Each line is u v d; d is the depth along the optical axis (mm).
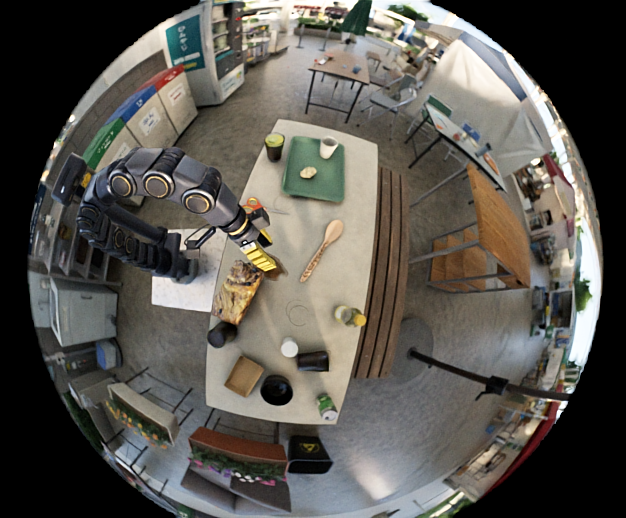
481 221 562
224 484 485
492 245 551
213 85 1107
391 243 1083
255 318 622
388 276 1046
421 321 1440
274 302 642
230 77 1213
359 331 680
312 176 740
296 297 659
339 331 667
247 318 616
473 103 1145
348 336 670
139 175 108
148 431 416
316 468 833
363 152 822
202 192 159
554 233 1642
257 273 534
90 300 602
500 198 668
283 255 673
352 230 736
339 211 739
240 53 969
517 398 1442
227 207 200
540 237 2527
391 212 1126
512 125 906
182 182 141
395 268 1062
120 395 440
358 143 829
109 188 94
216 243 746
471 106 1229
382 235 1079
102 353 652
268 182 706
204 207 175
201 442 532
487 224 564
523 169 2777
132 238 304
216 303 488
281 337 627
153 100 606
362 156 816
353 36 2702
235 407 542
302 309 656
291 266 672
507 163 1761
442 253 811
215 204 185
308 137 754
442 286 1532
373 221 762
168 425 524
